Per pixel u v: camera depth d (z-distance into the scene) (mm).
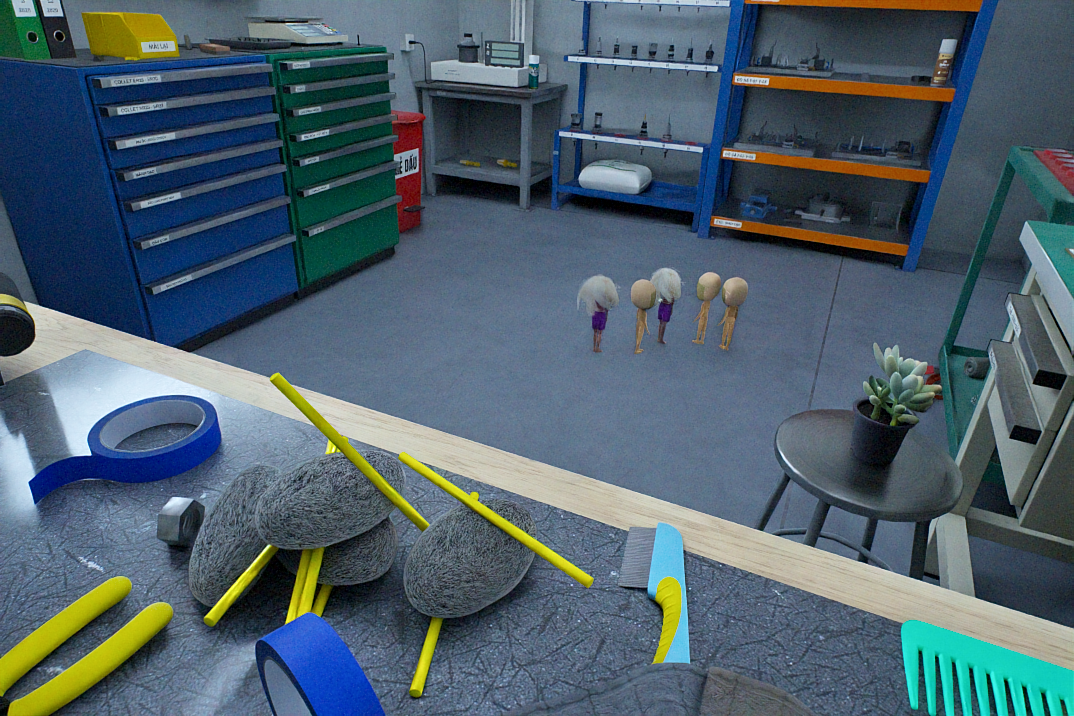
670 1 3761
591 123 4501
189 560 477
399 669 405
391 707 384
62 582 456
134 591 451
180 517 473
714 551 502
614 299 2518
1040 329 1159
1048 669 414
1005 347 1323
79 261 2319
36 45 2063
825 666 416
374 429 628
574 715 378
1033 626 450
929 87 3219
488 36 4560
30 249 2419
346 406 661
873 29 3633
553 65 4452
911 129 3745
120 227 2162
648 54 4172
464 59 4355
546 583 468
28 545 485
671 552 485
